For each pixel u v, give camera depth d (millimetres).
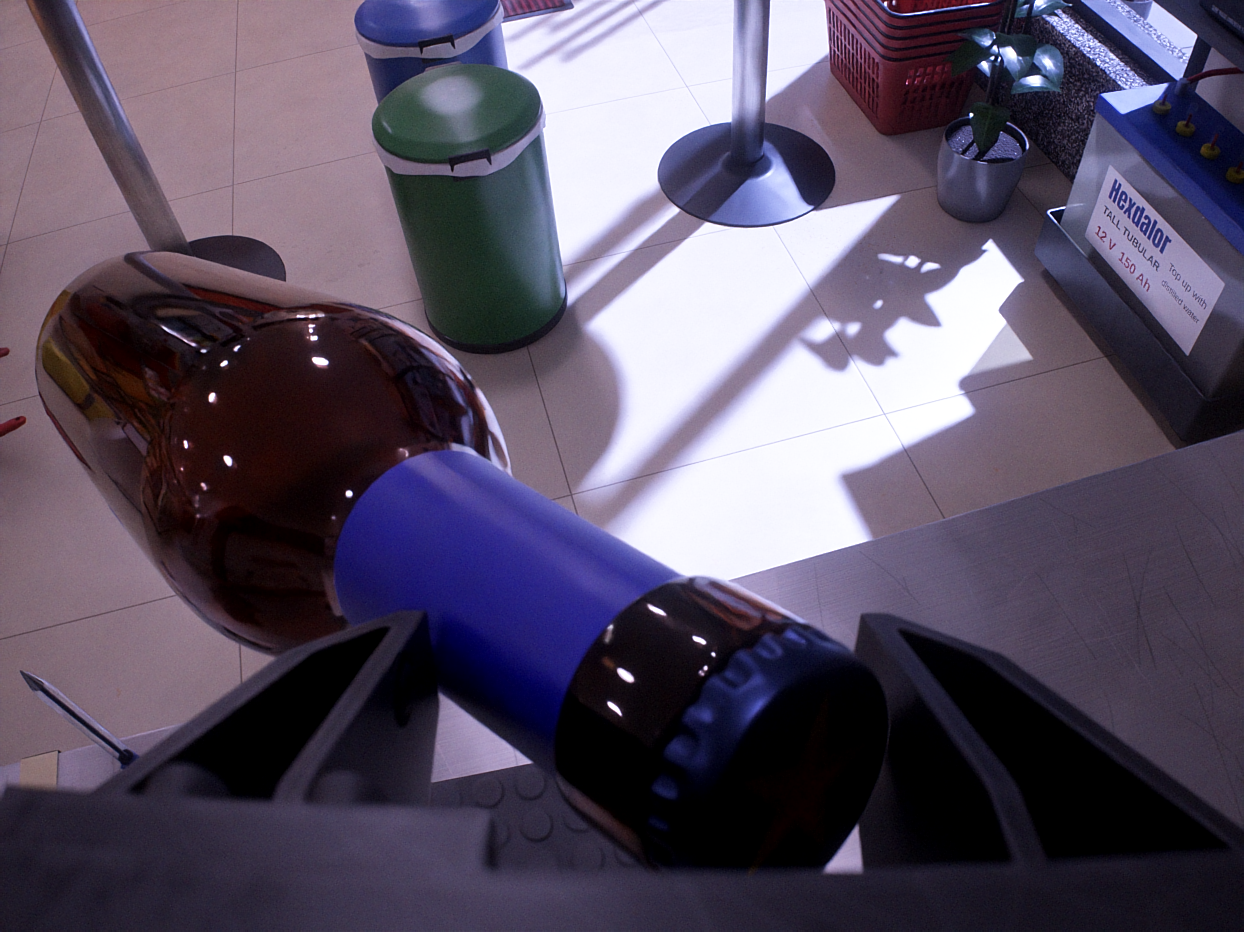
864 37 2186
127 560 1675
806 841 86
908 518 1638
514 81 1670
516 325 1892
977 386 1812
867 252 2063
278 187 2343
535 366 1908
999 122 1844
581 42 2687
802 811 84
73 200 2384
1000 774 66
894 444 1738
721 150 2289
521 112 1614
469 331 1892
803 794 83
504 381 1888
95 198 2381
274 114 2560
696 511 1673
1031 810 89
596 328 1964
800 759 81
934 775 76
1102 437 1720
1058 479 1669
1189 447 616
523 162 1648
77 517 1742
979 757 69
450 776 510
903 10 2450
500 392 1871
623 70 2578
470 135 1574
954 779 71
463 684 102
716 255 2082
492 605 100
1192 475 601
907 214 2137
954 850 71
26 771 519
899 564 575
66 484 1793
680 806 76
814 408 1801
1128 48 1914
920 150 2285
